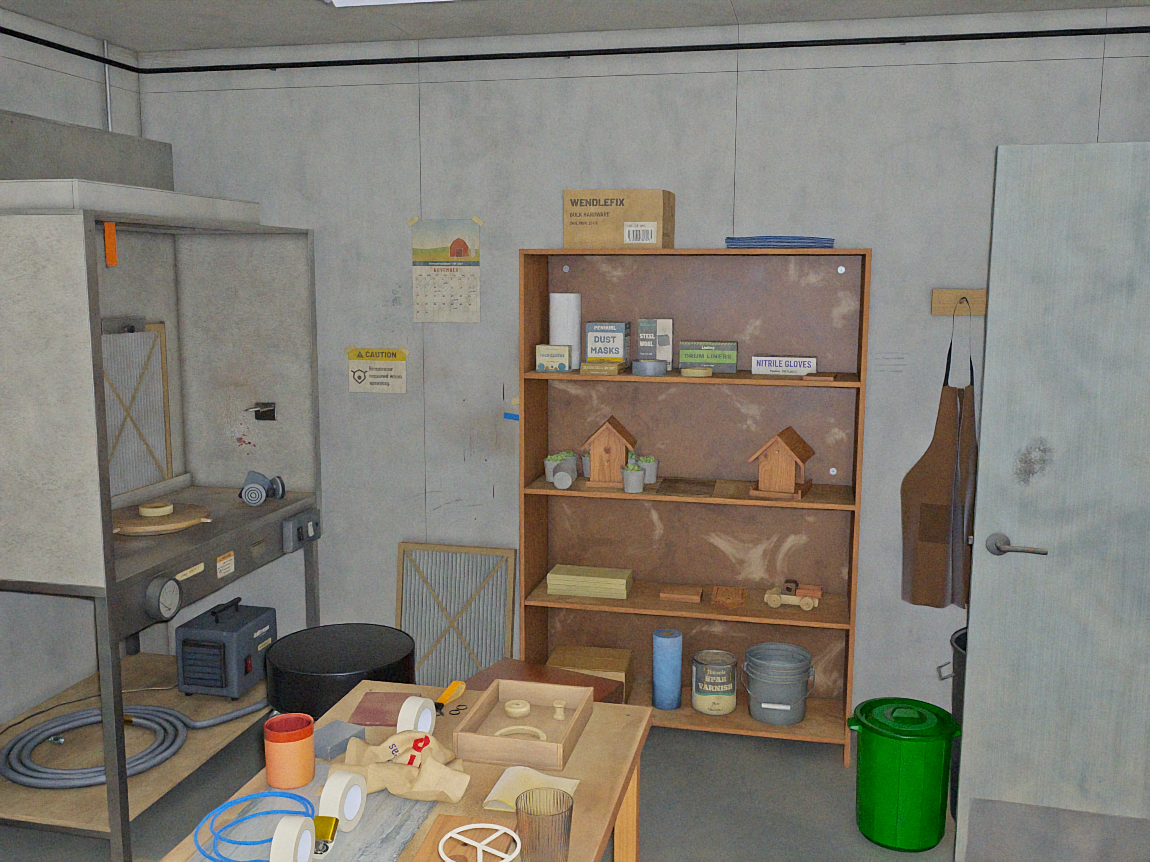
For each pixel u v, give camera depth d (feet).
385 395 14.076
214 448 13.785
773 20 12.205
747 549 13.266
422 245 13.667
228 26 12.637
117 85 13.805
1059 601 9.507
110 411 12.321
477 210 13.445
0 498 9.574
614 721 6.677
